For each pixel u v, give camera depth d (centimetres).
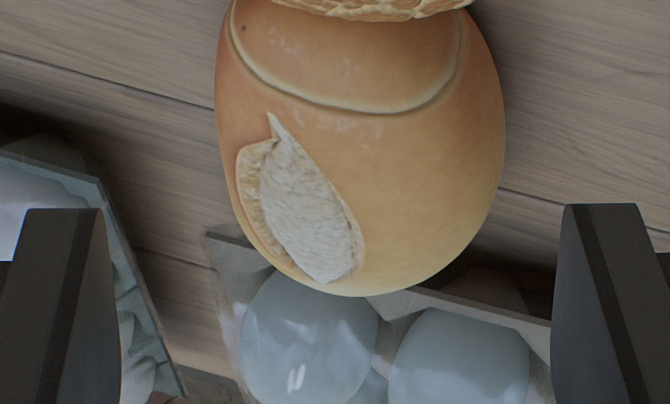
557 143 40.8
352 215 35.8
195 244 55.8
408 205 35.7
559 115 39.5
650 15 34.4
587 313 13.3
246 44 33.5
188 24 41.1
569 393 14.3
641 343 12.2
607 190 42.4
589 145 40.4
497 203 45.3
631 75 36.8
